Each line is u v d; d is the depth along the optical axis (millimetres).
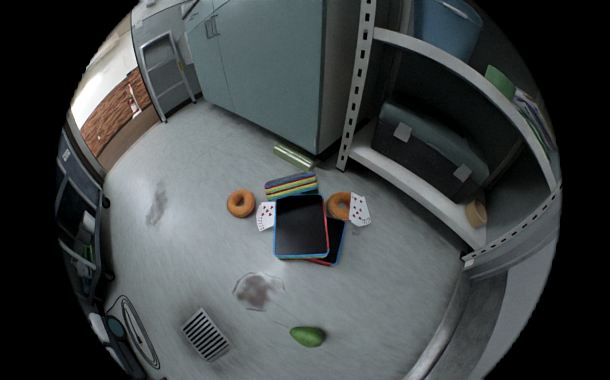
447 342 203
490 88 93
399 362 216
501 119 210
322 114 408
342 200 502
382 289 366
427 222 477
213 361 214
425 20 122
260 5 189
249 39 310
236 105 655
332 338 295
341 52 288
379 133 435
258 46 319
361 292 366
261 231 467
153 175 606
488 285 212
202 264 395
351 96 355
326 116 430
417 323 287
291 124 497
